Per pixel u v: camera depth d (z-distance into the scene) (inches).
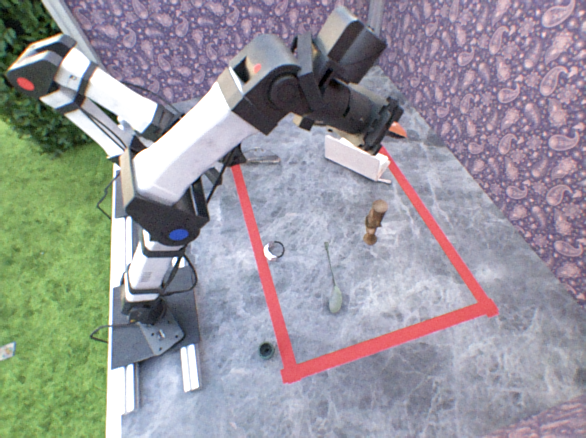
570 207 25.59
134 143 31.11
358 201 34.89
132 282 21.29
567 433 16.96
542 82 24.90
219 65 44.33
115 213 34.33
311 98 13.05
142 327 26.84
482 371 24.99
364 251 31.46
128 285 21.55
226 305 29.30
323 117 15.12
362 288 29.37
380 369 25.53
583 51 21.55
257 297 29.53
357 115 16.07
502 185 31.81
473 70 31.22
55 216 78.01
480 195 34.29
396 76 44.96
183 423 24.33
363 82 46.81
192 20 38.72
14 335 62.07
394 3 40.55
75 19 35.11
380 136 17.00
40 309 64.74
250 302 29.31
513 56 26.66
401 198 34.74
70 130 86.09
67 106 25.70
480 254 30.49
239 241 33.02
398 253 31.10
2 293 67.29
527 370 24.83
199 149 14.06
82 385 56.26
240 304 29.26
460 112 34.62
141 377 26.34
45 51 23.52
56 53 23.64
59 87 24.55
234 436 23.66
